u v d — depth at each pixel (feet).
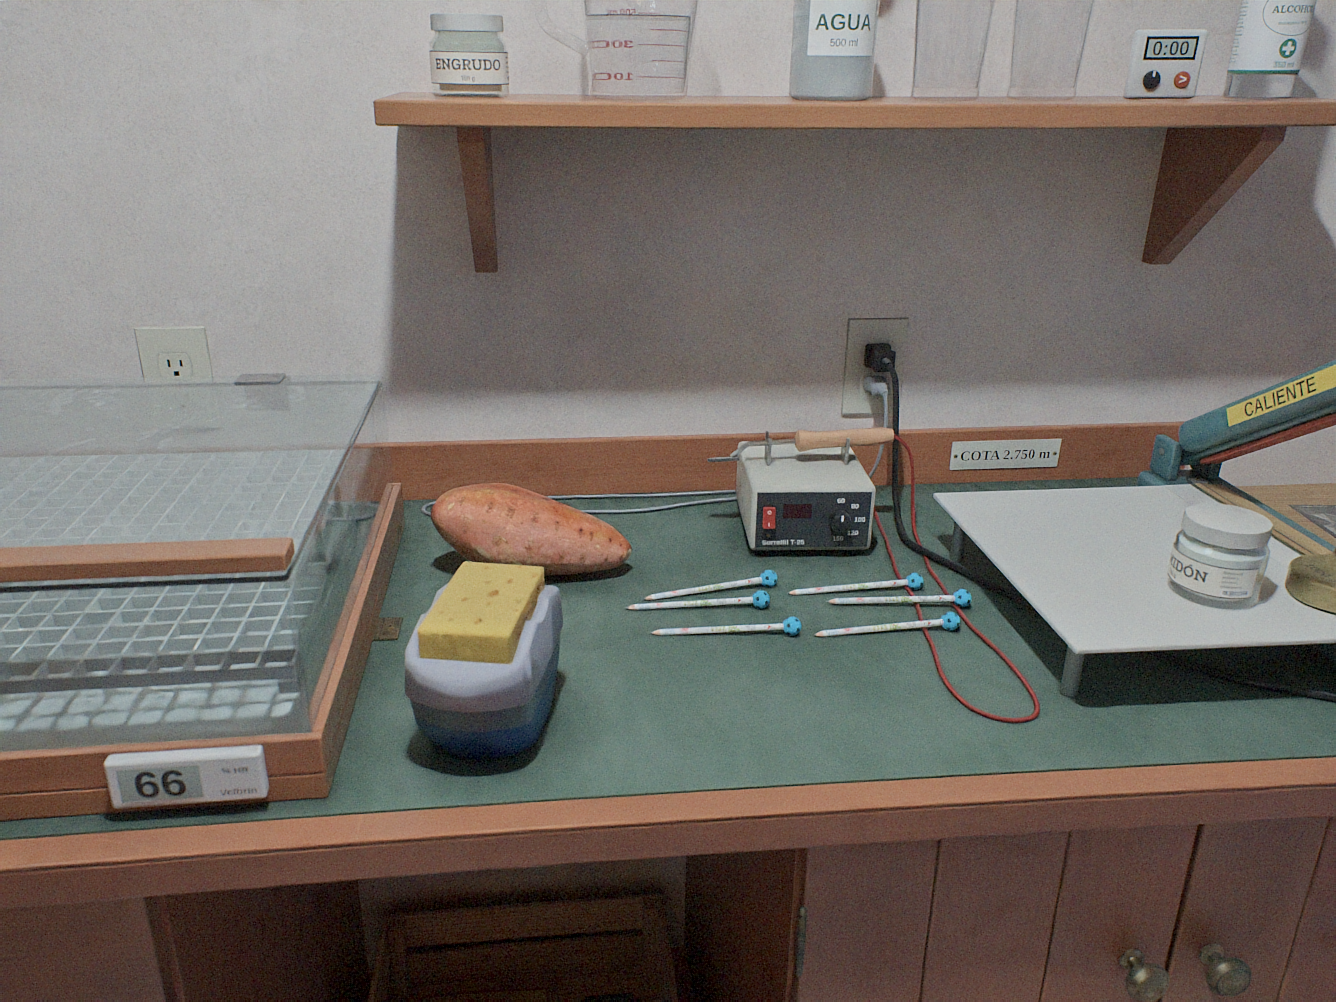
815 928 2.718
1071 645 2.811
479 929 4.869
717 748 2.711
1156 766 2.673
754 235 3.994
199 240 3.786
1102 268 4.197
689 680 3.004
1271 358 4.427
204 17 3.528
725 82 3.778
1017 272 4.164
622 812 2.478
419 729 2.774
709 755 2.683
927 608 3.417
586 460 4.220
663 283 4.025
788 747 2.719
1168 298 4.276
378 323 3.964
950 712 2.875
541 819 2.453
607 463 4.235
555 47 3.675
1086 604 3.011
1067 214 4.099
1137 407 4.445
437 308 3.966
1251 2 3.546
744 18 3.707
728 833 2.493
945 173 3.987
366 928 5.032
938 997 2.857
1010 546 3.363
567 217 3.893
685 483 4.305
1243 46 3.590
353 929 4.792
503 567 2.801
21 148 3.617
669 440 4.227
